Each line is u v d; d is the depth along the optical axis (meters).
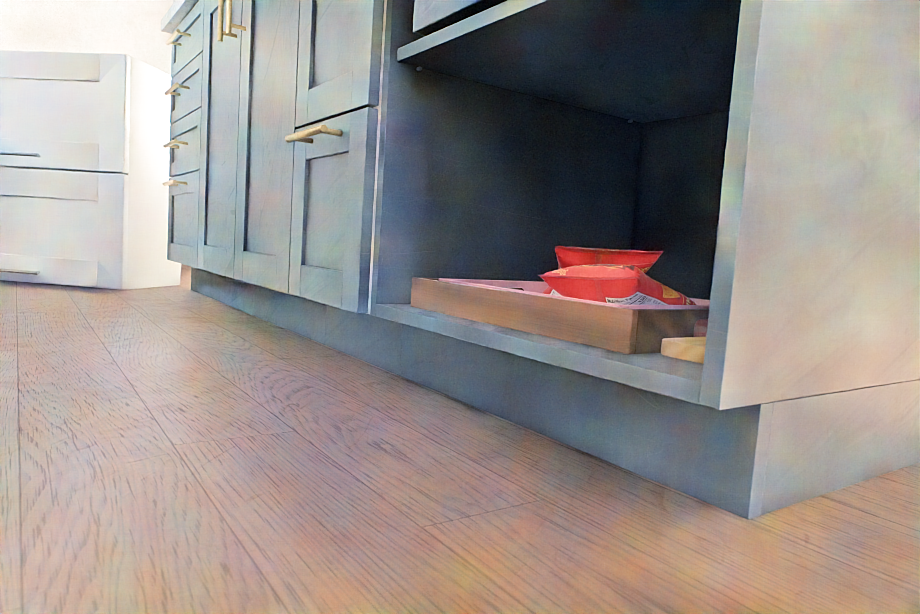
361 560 0.436
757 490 0.552
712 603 0.411
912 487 0.663
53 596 0.371
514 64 0.930
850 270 0.601
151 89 2.196
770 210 0.513
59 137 2.108
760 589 0.433
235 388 0.892
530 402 0.781
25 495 0.503
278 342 1.297
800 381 0.572
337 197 1.072
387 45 0.955
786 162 0.518
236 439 0.673
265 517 0.493
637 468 0.647
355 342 1.183
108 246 2.113
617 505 0.563
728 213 0.499
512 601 0.398
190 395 0.839
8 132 2.129
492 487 0.585
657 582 0.433
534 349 0.685
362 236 0.982
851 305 0.610
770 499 0.566
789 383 0.561
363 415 0.798
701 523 0.536
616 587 0.423
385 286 0.991
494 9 0.761
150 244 2.259
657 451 0.627
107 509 0.488
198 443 0.653
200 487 0.542
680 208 1.202
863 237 0.608
